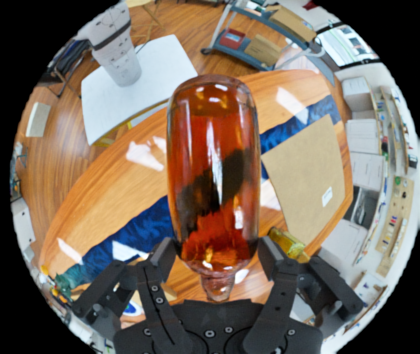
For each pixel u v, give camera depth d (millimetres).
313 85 344
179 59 296
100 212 260
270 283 459
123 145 253
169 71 300
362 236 859
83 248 252
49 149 577
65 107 563
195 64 876
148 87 298
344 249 1060
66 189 753
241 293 427
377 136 786
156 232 306
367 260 794
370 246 857
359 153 1154
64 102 533
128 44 125
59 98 467
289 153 352
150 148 271
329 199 449
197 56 858
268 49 681
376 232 835
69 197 223
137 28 537
